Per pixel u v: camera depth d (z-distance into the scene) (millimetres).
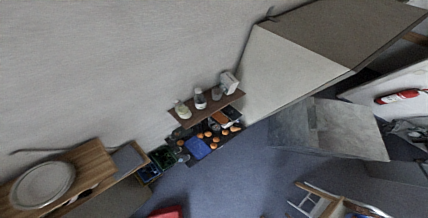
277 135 1816
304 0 605
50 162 488
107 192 1240
